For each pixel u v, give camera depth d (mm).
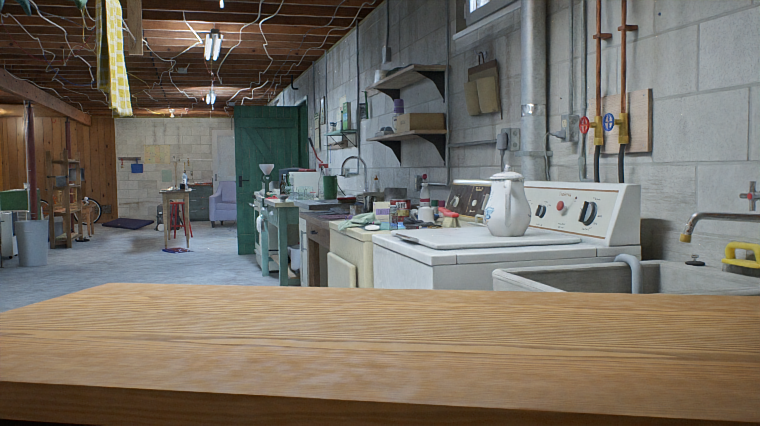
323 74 7818
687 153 2110
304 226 5732
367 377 603
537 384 576
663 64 2207
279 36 7012
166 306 934
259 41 7363
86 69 8834
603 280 2047
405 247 2239
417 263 2134
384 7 5313
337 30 6746
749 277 1769
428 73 4082
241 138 9620
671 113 2175
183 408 576
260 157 9690
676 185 2164
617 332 750
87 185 16054
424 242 2208
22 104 12912
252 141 9655
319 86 8087
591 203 2264
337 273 3037
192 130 16581
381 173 5541
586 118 2460
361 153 6177
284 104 11168
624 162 2420
